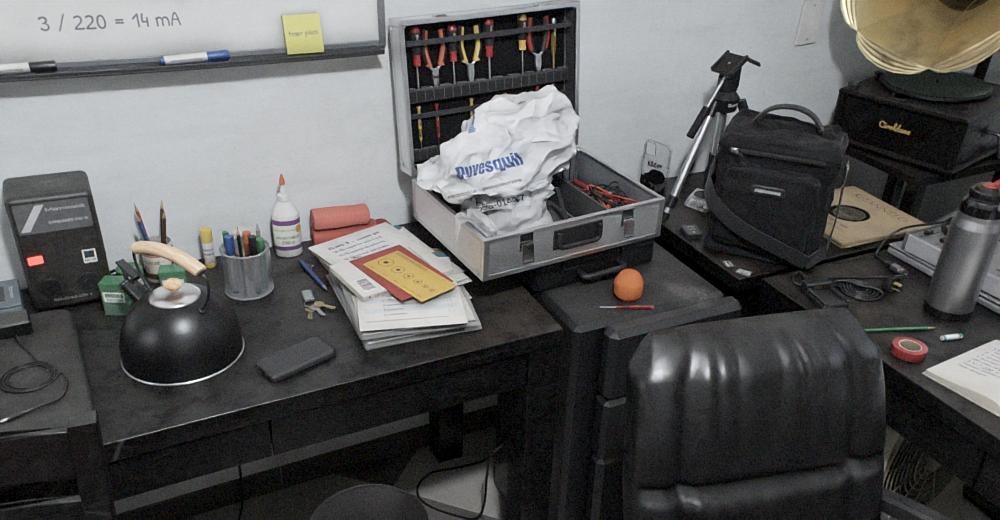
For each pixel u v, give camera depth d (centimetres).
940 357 179.4
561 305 193.2
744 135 201.1
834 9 253.7
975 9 225.3
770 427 145.1
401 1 198.3
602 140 239.7
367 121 207.6
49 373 159.1
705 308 194.0
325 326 181.6
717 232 209.5
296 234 203.7
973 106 234.5
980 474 164.8
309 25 189.3
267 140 199.6
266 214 207.6
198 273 158.7
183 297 164.8
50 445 128.6
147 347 161.3
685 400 142.1
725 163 205.4
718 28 239.3
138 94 184.1
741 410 143.0
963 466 167.5
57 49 173.6
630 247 204.4
